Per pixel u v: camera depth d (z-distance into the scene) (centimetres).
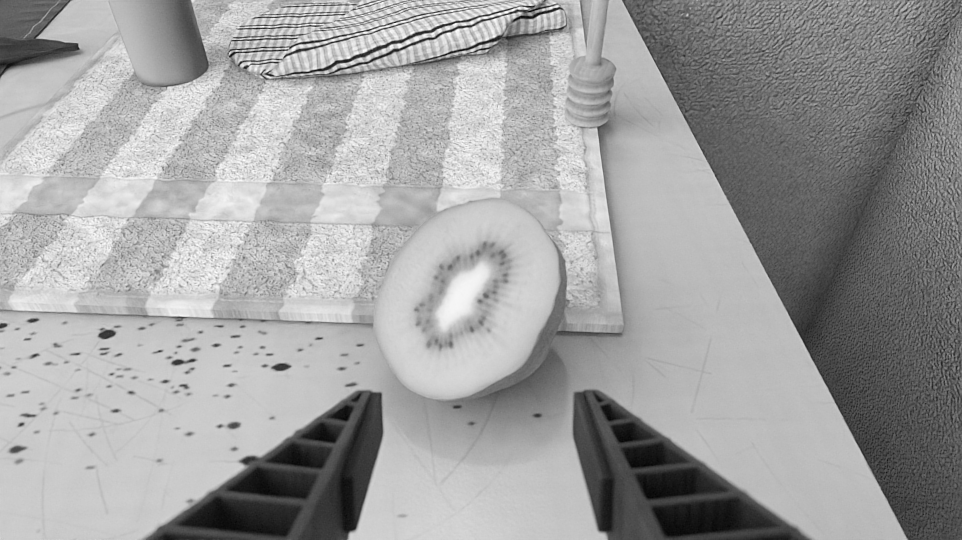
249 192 27.9
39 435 20.3
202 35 38.4
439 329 19.4
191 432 20.2
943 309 63.5
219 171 28.9
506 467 19.4
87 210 27.1
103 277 24.4
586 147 30.0
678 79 62.8
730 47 61.0
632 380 21.5
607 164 29.9
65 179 28.6
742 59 61.8
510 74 34.9
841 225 76.1
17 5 42.4
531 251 19.0
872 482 18.9
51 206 27.3
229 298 23.6
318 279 24.2
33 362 22.2
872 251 73.6
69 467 19.5
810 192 72.7
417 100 33.0
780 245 77.7
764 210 74.0
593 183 28.2
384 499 18.7
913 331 67.7
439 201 27.3
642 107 33.3
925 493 67.1
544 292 18.5
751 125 66.6
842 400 80.6
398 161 29.3
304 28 37.9
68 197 27.7
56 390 21.4
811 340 86.8
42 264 24.9
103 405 21.0
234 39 37.0
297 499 9.2
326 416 12.3
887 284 71.4
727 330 23.0
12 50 36.7
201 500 9.2
